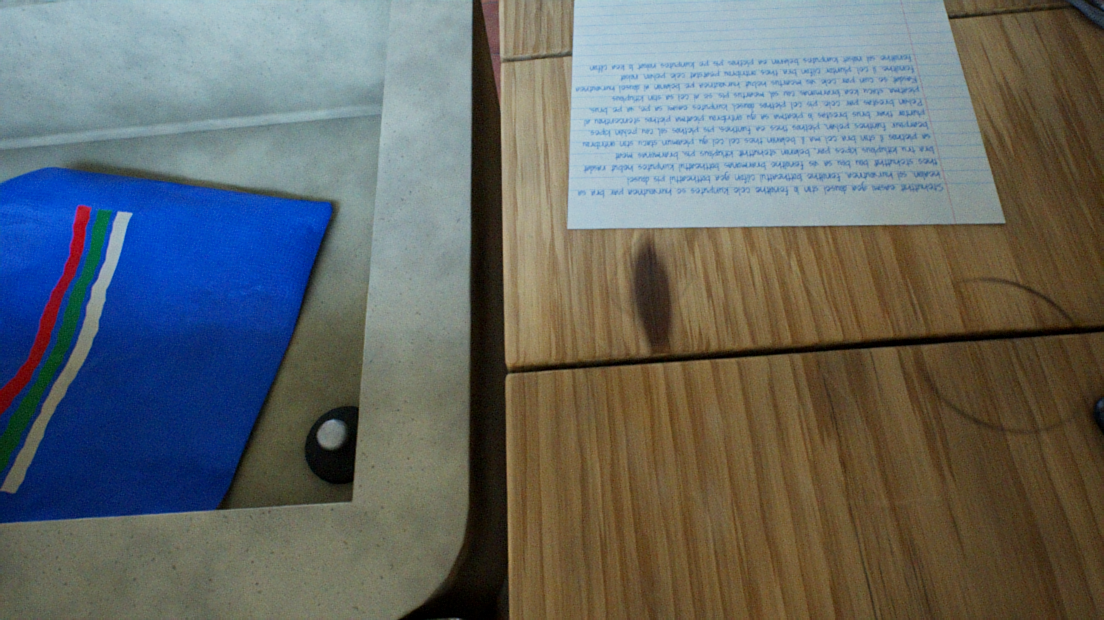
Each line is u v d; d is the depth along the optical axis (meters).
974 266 0.346
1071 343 0.325
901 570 0.291
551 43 0.433
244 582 0.330
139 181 0.581
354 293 0.547
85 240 0.565
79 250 0.566
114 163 0.626
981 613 0.281
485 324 0.440
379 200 0.418
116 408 0.512
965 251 0.350
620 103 0.408
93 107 0.614
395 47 0.471
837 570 0.293
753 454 0.316
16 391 0.526
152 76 0.586
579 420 0.329
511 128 0.407
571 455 0.323
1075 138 0.372
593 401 0.333
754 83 0.406
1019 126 0.379
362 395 0.365
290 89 0.605
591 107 0.408
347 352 0.526
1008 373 0.322
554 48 0.431
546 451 0.324
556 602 0.296
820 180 0.374
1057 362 0.322
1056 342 0.326
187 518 0.345
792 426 0.320
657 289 0.355
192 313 0.543
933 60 0.402
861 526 0.299
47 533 0.348
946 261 0.348
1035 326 0.331
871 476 0.307
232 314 0.541
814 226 0.363
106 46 0.558
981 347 0.328
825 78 0.403
